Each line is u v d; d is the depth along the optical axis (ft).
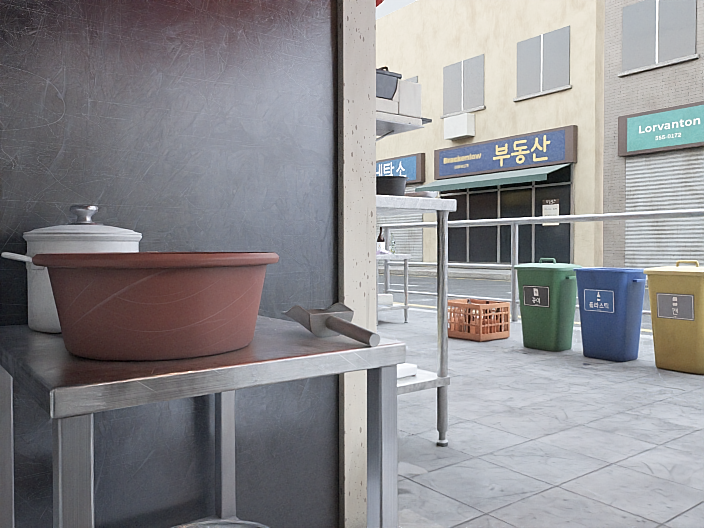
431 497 5.499
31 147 3.491
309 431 4.662
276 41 4.439
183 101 4.025
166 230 3.969
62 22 3.580
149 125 3.893
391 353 2.652
